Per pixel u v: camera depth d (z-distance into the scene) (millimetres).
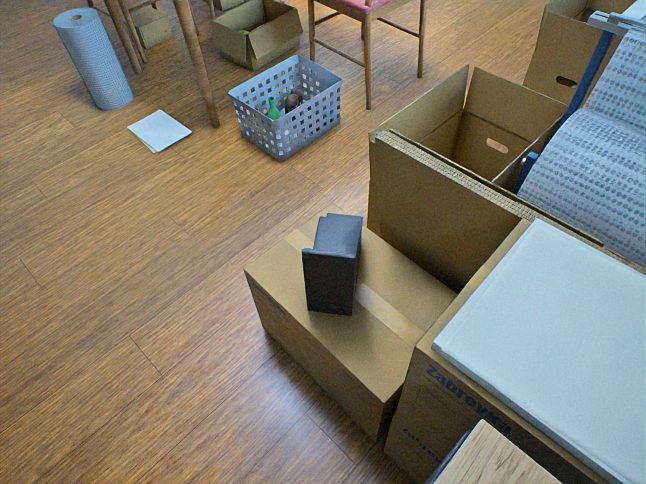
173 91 2195
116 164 1870
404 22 2553
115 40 2539
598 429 519
